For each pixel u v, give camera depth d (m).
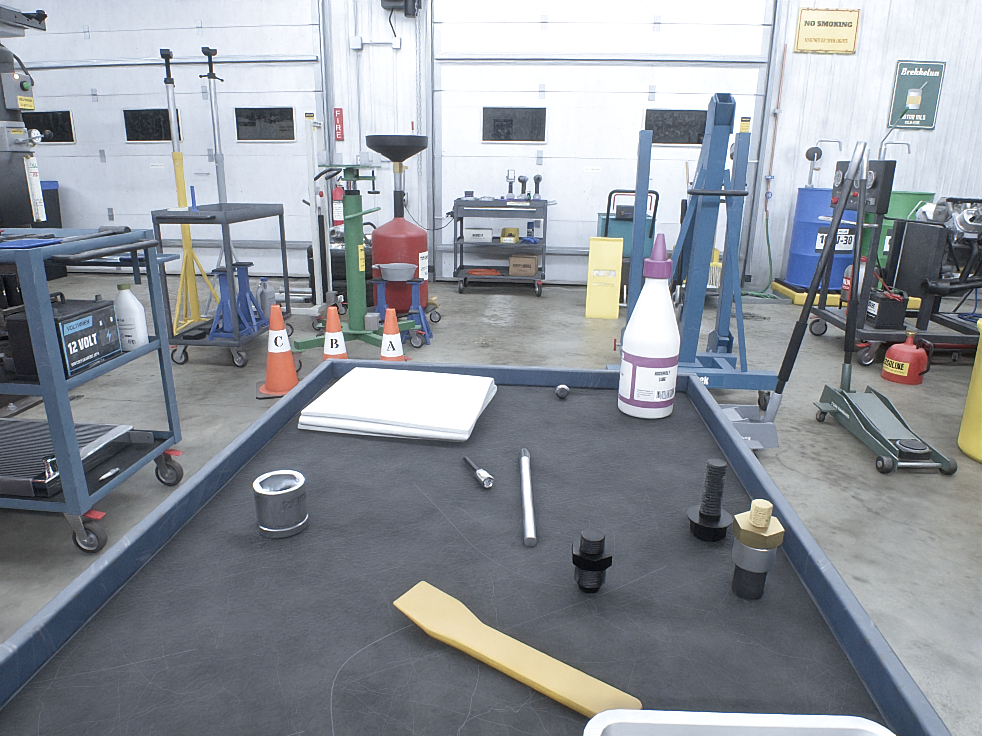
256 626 0.374
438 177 6.222
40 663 0.337
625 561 0.444
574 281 6.412
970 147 5.770
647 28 5.665
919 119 5.723
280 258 6.608
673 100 5.827
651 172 6.034
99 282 6.327
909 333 3.554
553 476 0.567
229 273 3.475
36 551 1.882
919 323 3.893
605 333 4.572
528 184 6.169
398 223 4.389
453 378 0.768
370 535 0.471
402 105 6.119
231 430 2.800
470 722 0.311
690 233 3.230
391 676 0.339
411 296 4.453
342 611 0.389
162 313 2.156
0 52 2.623
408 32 5.918
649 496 0.534
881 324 3.885
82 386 3.322
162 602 0.392
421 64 5.994
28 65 6.174
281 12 5.887
